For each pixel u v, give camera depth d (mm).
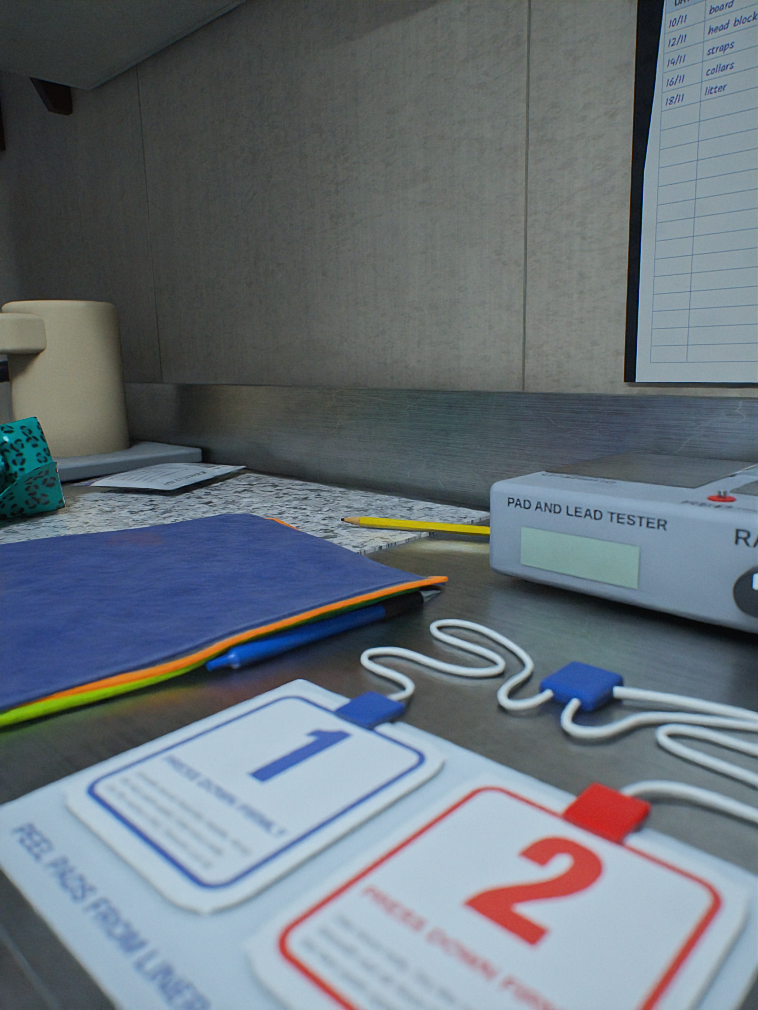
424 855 198
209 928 178
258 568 441
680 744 257
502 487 426
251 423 870
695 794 223
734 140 472
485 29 602
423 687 305
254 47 799
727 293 489
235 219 869
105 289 1115
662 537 362
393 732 262
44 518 629
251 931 177
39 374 865
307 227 785
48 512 654
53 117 1144
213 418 924
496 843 202
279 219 814
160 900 187
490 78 605
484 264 638
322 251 775
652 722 273
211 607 383
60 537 528
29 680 301
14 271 1342
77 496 726
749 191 471
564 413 580
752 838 208
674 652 334
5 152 1288
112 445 920
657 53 497
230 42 825
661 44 495
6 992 148
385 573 440
